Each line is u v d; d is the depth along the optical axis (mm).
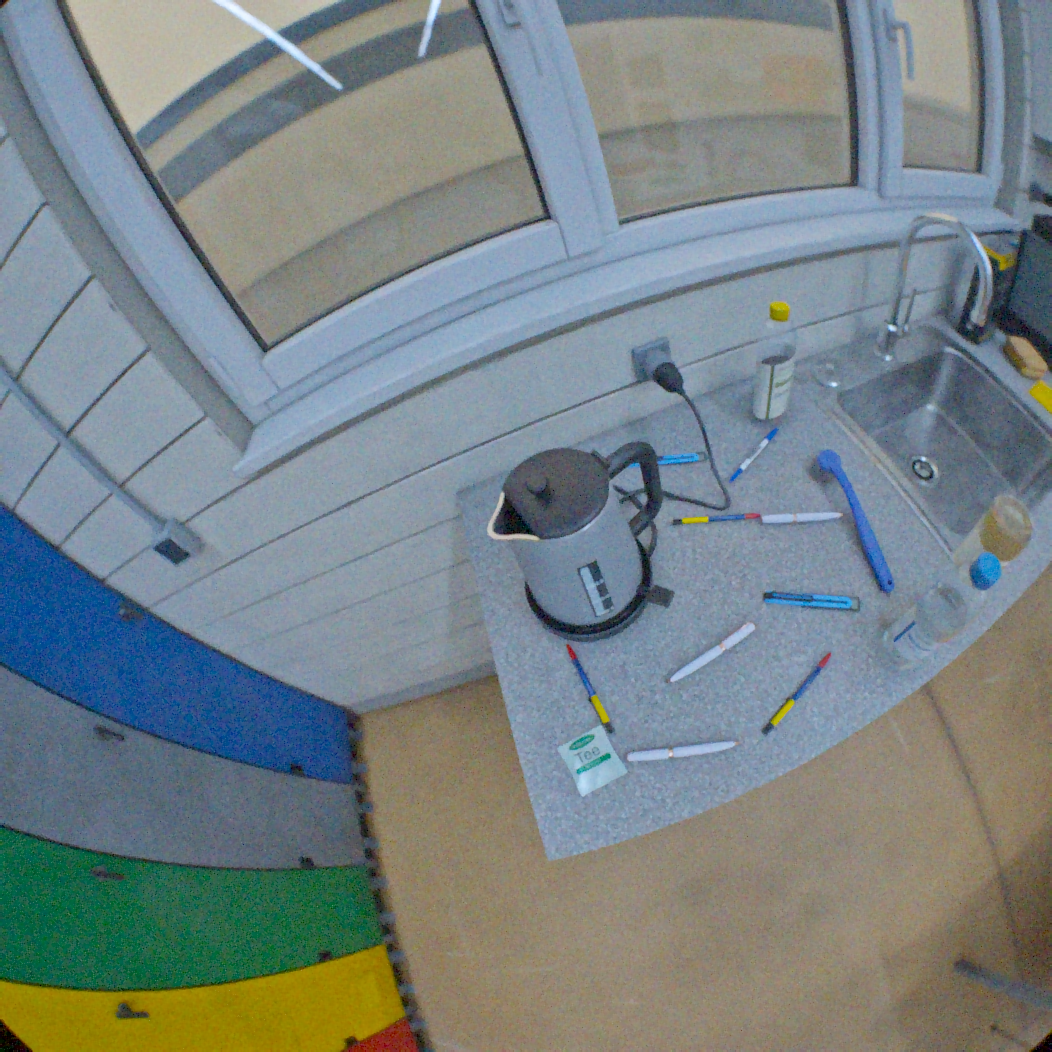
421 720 1483
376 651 1192
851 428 626
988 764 728
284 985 508
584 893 989
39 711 396
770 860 887
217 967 408
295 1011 465
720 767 424
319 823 1022
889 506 529
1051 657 769
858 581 490
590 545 438
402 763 1396
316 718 1284
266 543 778
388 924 1018
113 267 355
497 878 1077
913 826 754
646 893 942
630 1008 698
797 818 935
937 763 830
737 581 553
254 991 430
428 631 1171
